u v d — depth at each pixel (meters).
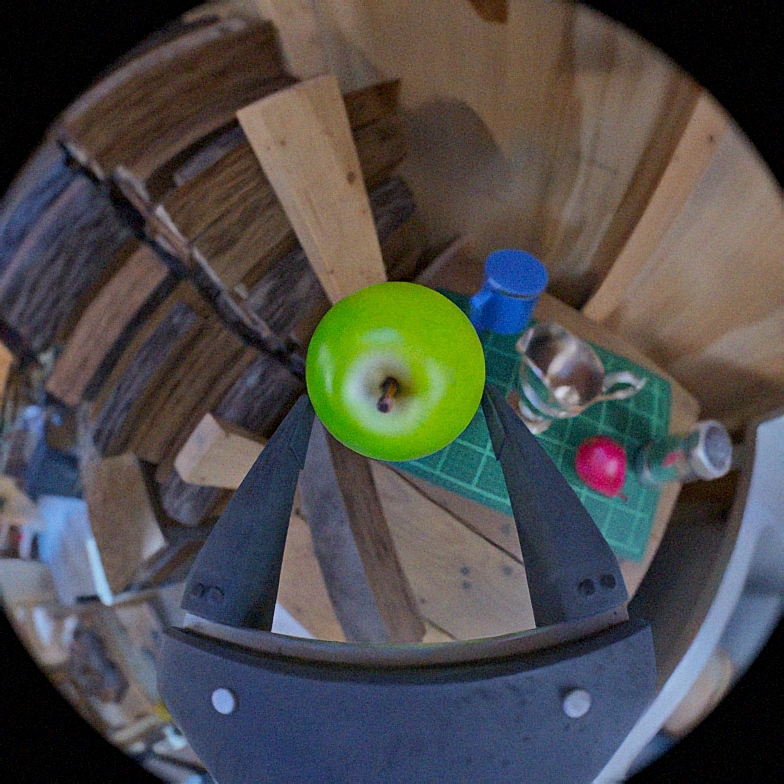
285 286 0.332
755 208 0.104
